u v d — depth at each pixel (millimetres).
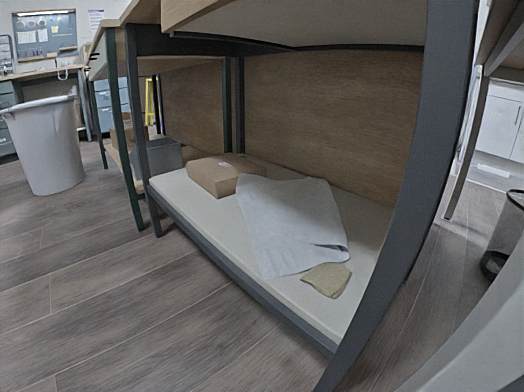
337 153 687
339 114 642
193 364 408
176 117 1496
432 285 565
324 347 260
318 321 278
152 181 705
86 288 564
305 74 686
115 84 625
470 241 726
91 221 891
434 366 127
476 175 1422
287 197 606
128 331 462
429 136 120
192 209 552
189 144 1445
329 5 239
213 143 1218
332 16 282
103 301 532
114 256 706
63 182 1152
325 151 718
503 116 1362
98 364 370
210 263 708
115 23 546
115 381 345
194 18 293
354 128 619
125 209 997
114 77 615
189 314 529
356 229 471
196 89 1205
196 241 490
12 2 1512
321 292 321
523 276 71
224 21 333
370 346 429
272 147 895
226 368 404
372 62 518
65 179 1160
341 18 286
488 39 366
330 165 719
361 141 614
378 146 579
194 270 676
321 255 389
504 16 239
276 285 342
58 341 394
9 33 1621
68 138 1133
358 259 386
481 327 91
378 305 180
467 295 502
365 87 556
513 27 215
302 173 818
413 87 461
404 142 520
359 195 666
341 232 436
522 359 69
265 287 353
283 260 392
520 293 71
